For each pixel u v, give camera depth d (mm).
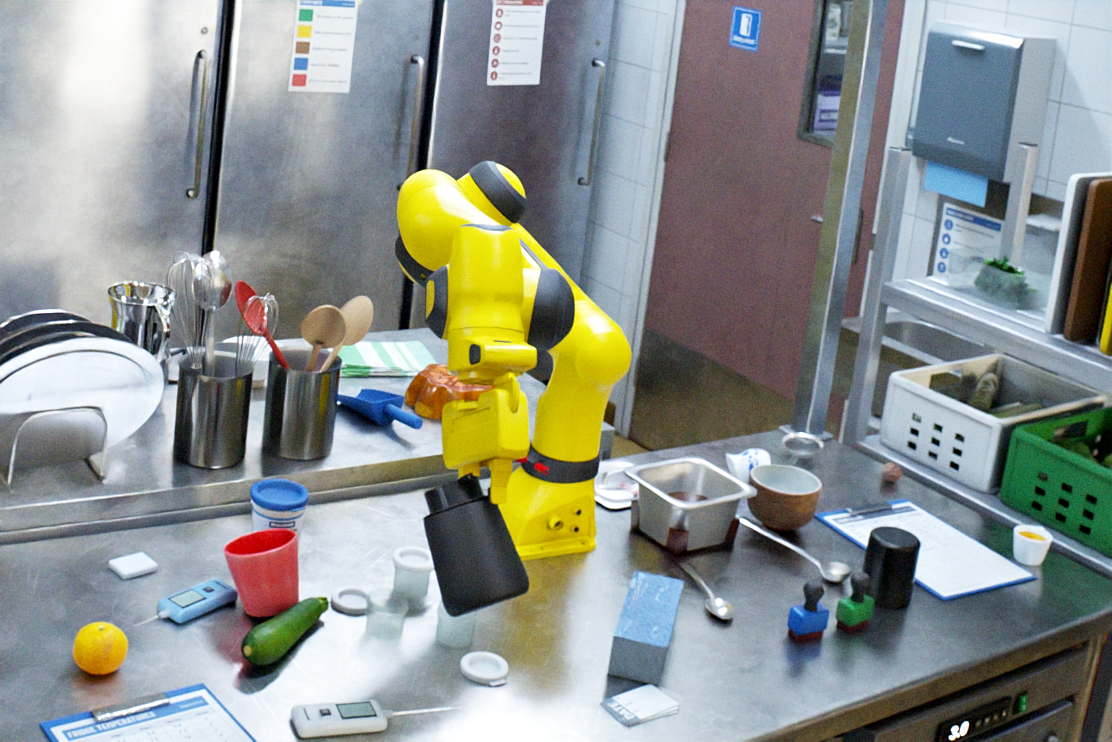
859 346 2832
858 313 4015
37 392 2088
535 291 1704
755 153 4412
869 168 4007
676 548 2231
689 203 4670
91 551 2068
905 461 2734
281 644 1808
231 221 4310
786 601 2111
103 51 4036
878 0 2697
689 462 2388
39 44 3942
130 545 2101
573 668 1878
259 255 4373
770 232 4340
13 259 3990
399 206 1993
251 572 1904
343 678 1804
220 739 1634
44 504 2098
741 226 4452
